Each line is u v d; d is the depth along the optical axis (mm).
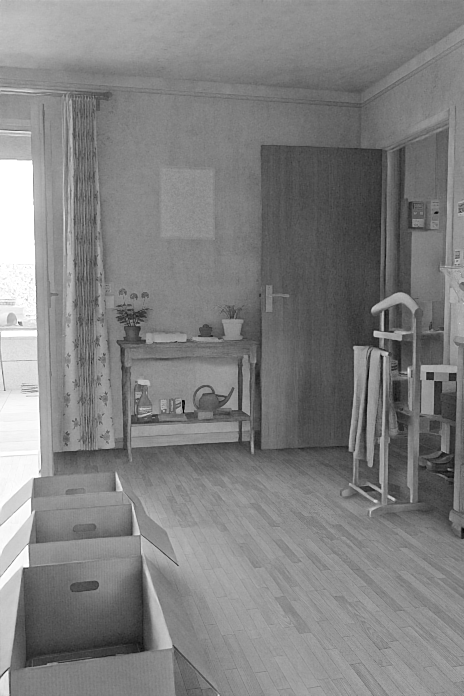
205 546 2840
